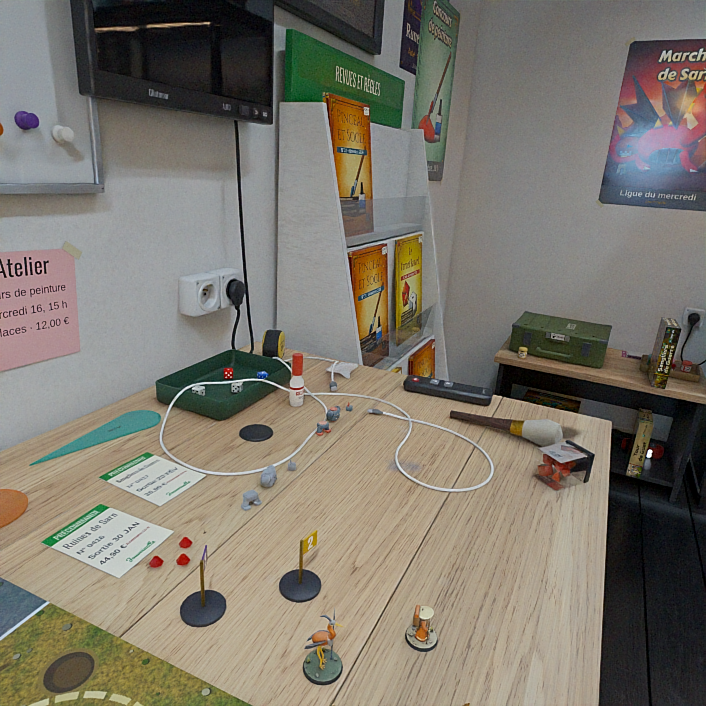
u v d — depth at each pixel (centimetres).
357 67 128.7
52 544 53.5
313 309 118.4
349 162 121.0
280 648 43.7
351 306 114.2
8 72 61.2
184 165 90.0
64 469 66.3
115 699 37.9
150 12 71.3
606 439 82.7
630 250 221.7
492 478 70.1
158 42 73.4
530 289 243.5
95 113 71.4
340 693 40.3
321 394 92.3
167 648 43.1
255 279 114.9
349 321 115.3
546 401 229.3
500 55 223.1
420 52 172.1
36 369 72.9
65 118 68.4
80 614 45.8
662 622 147.3
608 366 210.6
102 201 77.1
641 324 227.4
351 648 44.1
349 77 126.2
